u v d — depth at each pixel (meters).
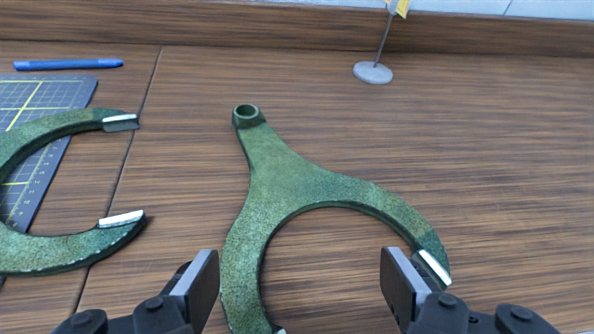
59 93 0.312
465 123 0.356
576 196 0.291
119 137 0.281
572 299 0.217
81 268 0.196
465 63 0.468
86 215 0.223
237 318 0.175
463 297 0.210
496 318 0.086
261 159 0.265
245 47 0.429
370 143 0.313
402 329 0.108
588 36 0.500
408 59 0.457
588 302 0.217
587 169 0.321
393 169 0.290
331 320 0.190
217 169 0.267
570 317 0.208
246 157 0.269
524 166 0.313
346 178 0.260
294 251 0.220
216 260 0.132
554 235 0.255
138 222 0.211
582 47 0.515
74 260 0.187
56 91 0.314
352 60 0.436
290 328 0.185
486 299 0.210
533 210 0.272
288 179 0.253
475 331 0.086
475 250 0.237
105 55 0.376
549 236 0.254
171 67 0.373
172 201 0.239
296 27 0.418
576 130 0.371
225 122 0.312
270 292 0.198
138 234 0.217
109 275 0.195
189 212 0.234
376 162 0.294
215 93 0.345
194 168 0.265
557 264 0.236
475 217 0.260
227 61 0.397
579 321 0.207
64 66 0.342
